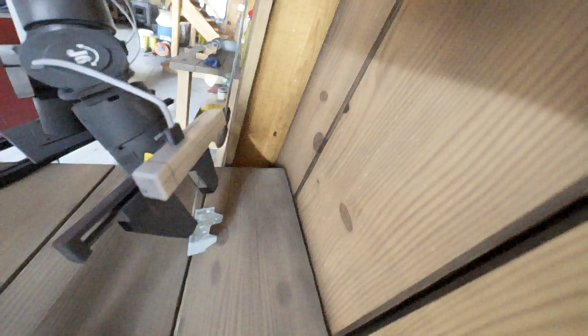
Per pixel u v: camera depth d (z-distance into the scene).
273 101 0.325
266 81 0.302
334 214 0.193
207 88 2.189
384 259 0.132
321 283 0.193
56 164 0.244
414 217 0.118
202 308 0.157
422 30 0.137
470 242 0.091
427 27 0.133
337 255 0.178
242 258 0.198
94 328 0.135
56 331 0.130
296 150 0.320
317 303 0.179
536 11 0.084
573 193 0.068
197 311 0.155
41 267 0.157
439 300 0.098
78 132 0.277
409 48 0.144
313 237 0.222
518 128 0.083
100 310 0.143
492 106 0.093
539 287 0.070
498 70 0.093
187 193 0.251
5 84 0.810
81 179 0.233
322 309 0.184
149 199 0.128
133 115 0.136
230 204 0.252
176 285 0.166
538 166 0.076
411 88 0.136
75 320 0.137
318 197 0.228
